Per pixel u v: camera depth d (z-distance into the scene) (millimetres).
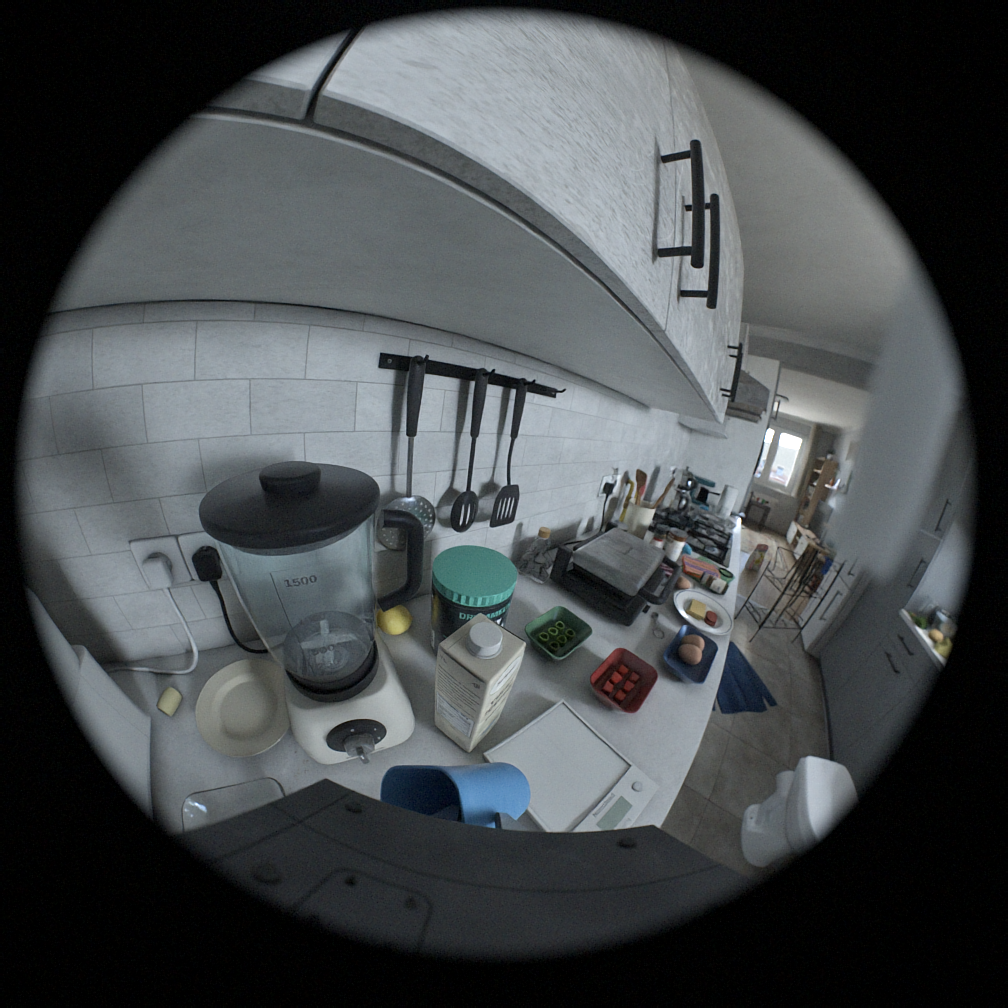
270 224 85
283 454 306
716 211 151
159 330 142
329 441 345
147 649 187
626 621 526
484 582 377
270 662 296
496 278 181
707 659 427
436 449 469
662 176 132
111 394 119
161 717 131
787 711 791
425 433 444
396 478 438
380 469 413
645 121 92
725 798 479
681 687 378
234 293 172
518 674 412
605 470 940
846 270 457
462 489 541
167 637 216
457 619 362
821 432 3149
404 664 393
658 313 192
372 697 222
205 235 70
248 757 162
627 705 346
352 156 52
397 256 149
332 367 310
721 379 550
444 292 223
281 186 58
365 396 356
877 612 623
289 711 180
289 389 283
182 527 226
